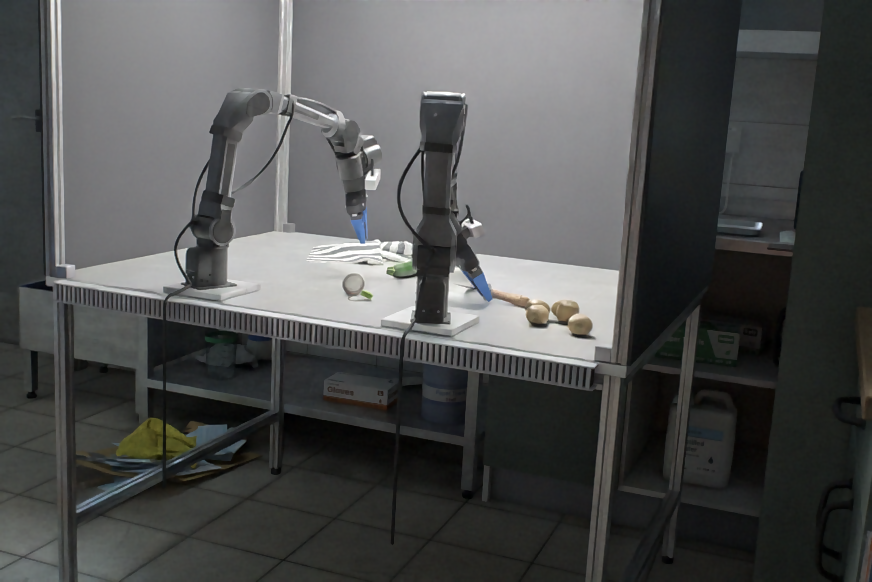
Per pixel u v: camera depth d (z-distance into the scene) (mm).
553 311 2099
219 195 2121
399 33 2884
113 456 3257
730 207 3262
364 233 2446
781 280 3234
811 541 1944
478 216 2877
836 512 1917
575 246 2778
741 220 3127
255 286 2208
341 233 3063
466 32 2804
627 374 1772
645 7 1650
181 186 2669
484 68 2800
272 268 2496
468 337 1901
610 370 1771
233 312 2034
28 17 4290
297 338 1983
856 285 1839
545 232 2806
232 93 2160
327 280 2381
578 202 2755
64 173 2272
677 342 2945
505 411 3036
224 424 3423
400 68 2900
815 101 1814
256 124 2959
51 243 2244
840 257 1841
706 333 2916
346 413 3275
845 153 1810
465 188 2879
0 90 4410
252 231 3011
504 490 3134
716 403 3006
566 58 2705
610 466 1810
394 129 2938
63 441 2329
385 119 2944
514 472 3112
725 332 2899
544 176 2781
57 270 2243
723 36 2287
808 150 1832
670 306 2077
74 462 2361
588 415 2941
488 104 2812
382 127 2952
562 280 2549
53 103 2174
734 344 2896
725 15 2275
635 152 1694
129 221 2496
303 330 1975
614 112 2677
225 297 2107
